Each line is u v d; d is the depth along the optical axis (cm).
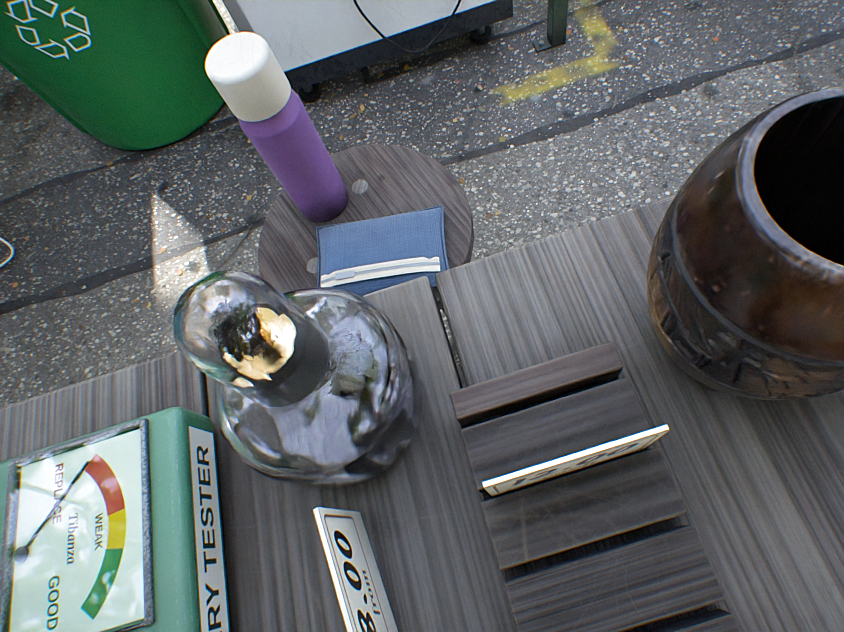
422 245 63.9
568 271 26.0
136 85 127.5
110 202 141.3
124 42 118.9
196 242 131.6
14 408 27.7
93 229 138.4
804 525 20.3
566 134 127.4
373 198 71.6
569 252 26.4
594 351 21.5
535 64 137.8
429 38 132.1
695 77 128.2
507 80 137.1
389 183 72.2
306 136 59.0
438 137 133.1
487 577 21.2
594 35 138.7
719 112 123.2
